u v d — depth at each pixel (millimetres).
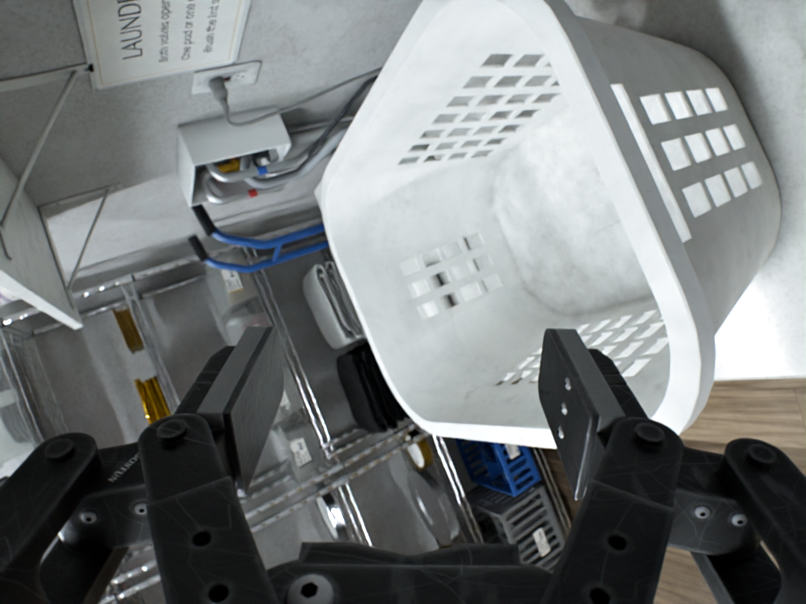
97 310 2025
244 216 1845
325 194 682
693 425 1673
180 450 89
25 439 1625
